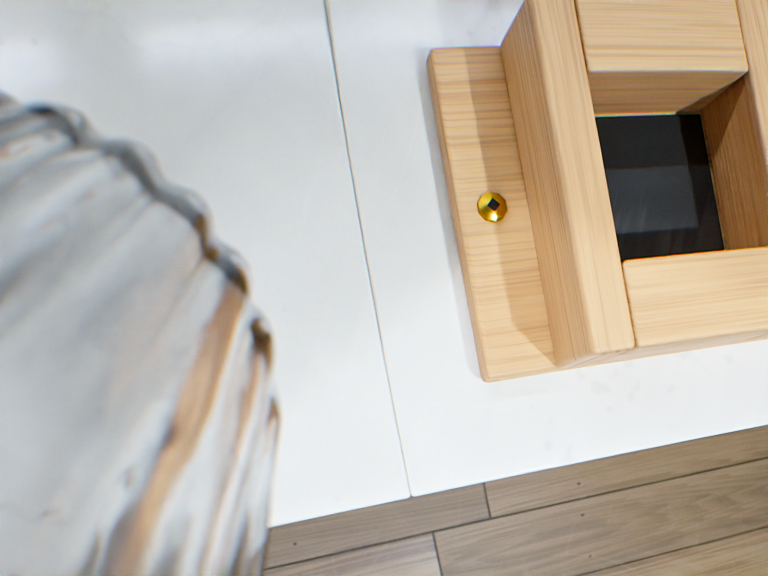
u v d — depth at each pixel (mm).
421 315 255
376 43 245
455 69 244
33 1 206
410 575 1140
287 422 241
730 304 246
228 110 229
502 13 259
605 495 1245
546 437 272
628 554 1263
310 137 239
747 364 299
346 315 246
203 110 227
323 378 245
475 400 263
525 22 224
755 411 302
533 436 270
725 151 268
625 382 282
